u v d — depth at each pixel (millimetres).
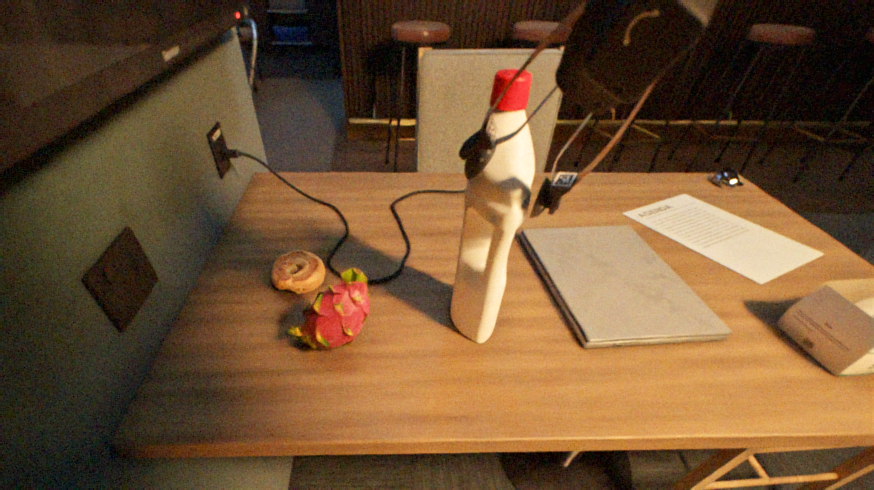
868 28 2728
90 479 406
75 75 314
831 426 455
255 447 437
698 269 668
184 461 592
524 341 544
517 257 686
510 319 575
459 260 500
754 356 530
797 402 478
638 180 910
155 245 525
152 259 518
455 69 1005
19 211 331
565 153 3075
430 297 608
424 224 760
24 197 336
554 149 3130
